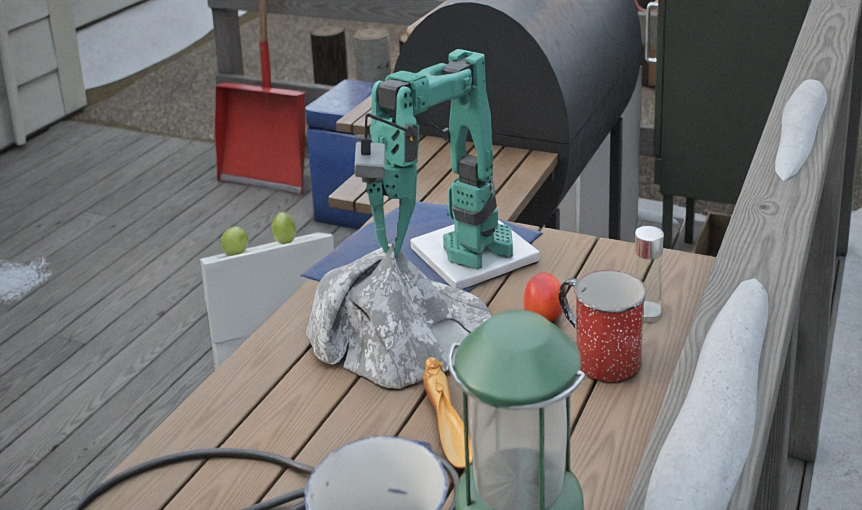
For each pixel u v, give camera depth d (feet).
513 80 6.937
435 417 3.868
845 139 7.665
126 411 9.789
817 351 8.226
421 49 7.194
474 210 4.589
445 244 4.909
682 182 10.409
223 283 7.618
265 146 14.180
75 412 9.827
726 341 3.754
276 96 14.013
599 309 3.887
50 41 16.641
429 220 5.322
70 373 10.422
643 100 16.244
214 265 7.551
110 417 9.721
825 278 8.017
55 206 14.061
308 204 13.605
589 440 3.693
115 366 10.484
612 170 8.823
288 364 4.242
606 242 4.997
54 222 13.614
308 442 3.821
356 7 13.411
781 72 9.630
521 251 4.856
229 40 14.644
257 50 19.944
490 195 4.646
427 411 3.903
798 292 4.329
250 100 14.226
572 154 6.996
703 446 3.239
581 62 7.203
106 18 22.853
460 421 3.765
